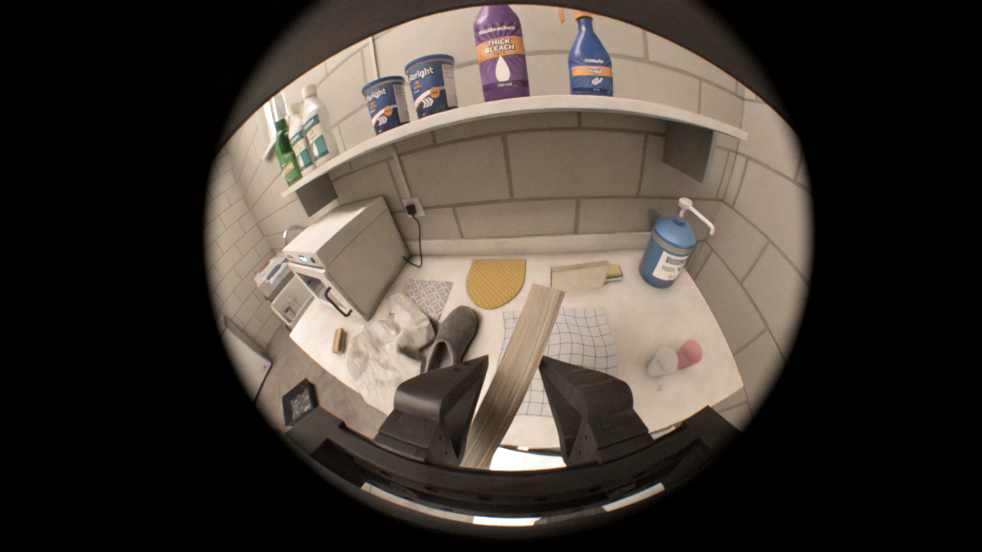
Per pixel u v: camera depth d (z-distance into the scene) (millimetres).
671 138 382
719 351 245
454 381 63
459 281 649
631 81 344
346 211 570
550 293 112
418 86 264
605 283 553
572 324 459
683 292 441
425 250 781
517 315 509
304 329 443
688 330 339
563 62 353
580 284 529
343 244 445
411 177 602
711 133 227
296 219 839
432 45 337
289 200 737
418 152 546
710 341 281
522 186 586
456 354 384
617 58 314
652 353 332
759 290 259
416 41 324
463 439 54
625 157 481
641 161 478
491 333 472
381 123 308
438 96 284
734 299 381
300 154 338
